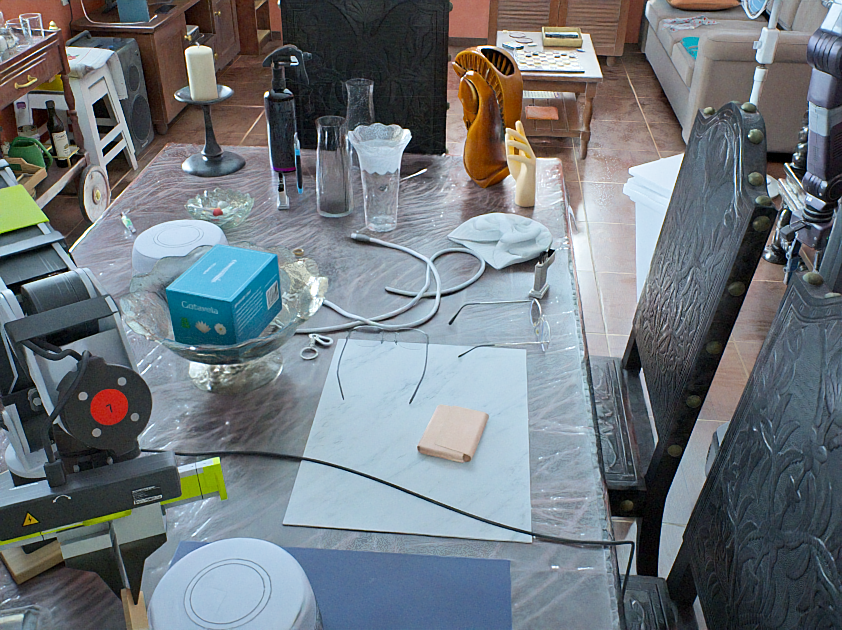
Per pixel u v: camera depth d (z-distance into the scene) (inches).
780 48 145.22
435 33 84.47
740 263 49.73
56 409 22.61
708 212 55.20
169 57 164.34
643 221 108.92
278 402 49.58
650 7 199.60
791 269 78.40
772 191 146.80
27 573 38.26
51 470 22.89
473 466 45.02
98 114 151.68
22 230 28.05
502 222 66.26
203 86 74.36
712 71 148.81
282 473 44.54
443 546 40.44
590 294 118.42
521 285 61.31
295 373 52.00
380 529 41.19
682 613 51.75
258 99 188.00
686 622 51.20
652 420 95.28
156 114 164.73
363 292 60.25
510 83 69.95
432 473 44.54
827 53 63.30
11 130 140.60
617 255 128.21
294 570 35.30
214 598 33.88
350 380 51.31
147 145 164.05
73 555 25.91
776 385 41.37
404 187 75.72
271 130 75.95
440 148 89.95
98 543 26.09
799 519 37.26
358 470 44.67
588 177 153.17
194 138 167.46
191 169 77.68
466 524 41.52
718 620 44.82
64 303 24.97
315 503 42.61
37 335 23.37
